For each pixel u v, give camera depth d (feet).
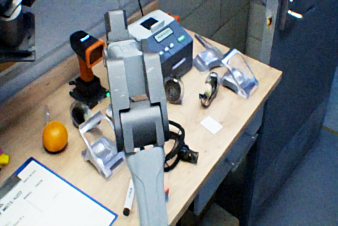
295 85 5.542
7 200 2.945
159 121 1.910
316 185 7.012
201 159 3.260
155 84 1.931
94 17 4.185
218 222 5.622
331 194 6.863
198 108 3.739
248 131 4.086
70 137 3.462
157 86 1.932
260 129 4.502
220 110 3.715
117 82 1.898
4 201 2.938
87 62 3.448
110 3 4.330
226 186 7.012
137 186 1.881
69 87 3.996
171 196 2.985
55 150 3.251
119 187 3.051
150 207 1.878
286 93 5.352
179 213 2.906
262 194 6.196
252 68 4.219
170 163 3.230
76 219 2.819
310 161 7.434
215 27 6.781
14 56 2.716
